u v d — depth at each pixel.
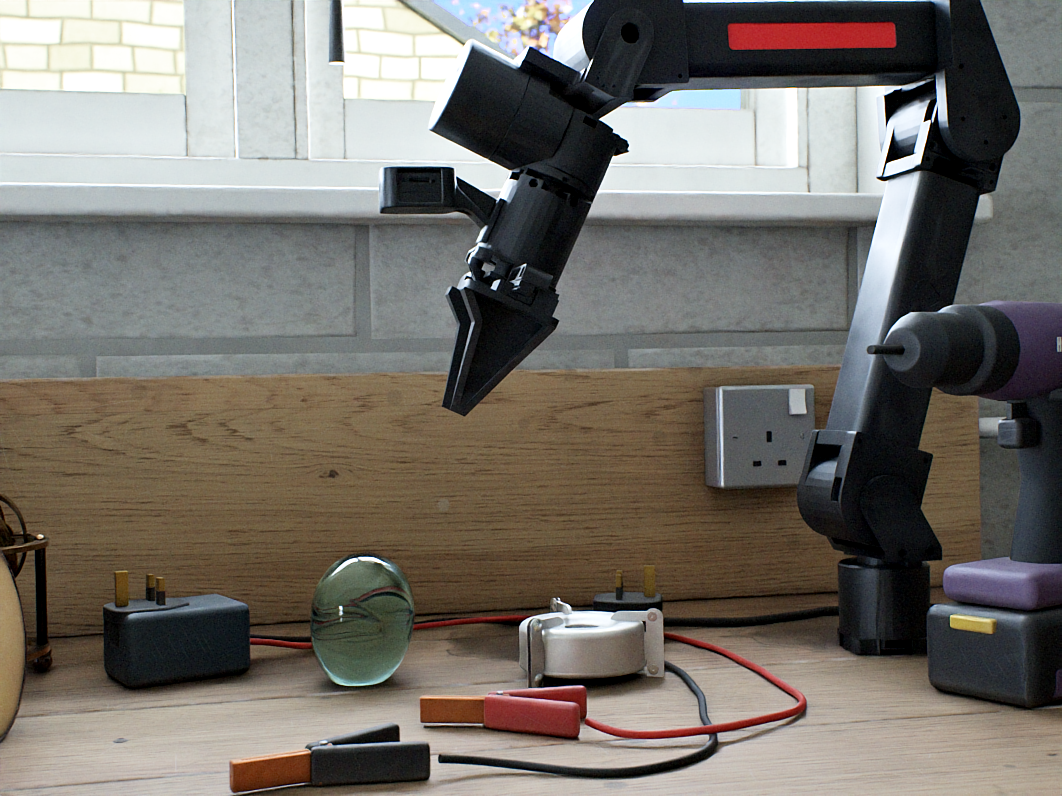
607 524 1.135
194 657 0.865
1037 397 0.795
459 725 0.738
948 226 0.911
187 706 0.799
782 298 1.220
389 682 0.850
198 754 0.691
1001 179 1.266
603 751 0.677
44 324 1.084
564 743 0.698
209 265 1.111
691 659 0.902
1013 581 0.763
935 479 1.200
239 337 1.118
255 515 1.073
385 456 1.094
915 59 0.903
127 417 1.051
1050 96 1.277
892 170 0.938
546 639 0.825
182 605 0.874
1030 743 0.680
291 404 1.078
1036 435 0.802
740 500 1.161
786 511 1.170
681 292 1.199
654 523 1.144
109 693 0.838
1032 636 0.746
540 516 1.123
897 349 0.725
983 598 0.778
